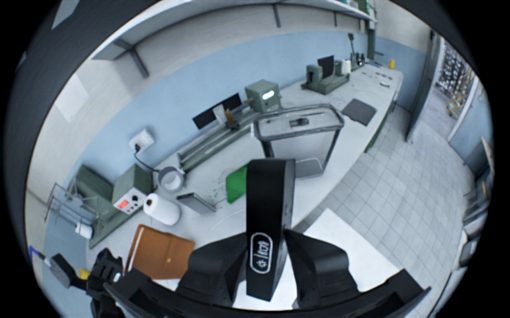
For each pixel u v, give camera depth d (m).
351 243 0.306
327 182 0.427
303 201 0.413
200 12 0.376
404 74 1.140
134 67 0.402
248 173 0.099
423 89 0.811
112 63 0.321
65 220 0.347
